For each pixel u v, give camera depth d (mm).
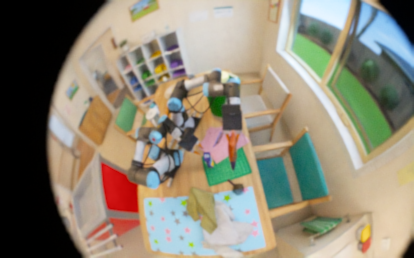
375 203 439
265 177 1096
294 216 1309
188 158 845
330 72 867
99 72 2511
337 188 903
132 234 1003
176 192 730
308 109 1231
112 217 498
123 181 969
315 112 1123
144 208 644
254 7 1169
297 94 1371
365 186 570
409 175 179
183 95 572
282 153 1189
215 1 980
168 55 1531
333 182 964
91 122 1244
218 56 1978
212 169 814
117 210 623
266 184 1066
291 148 1023
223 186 767
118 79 2317
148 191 709
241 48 1912
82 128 983
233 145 483
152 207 658
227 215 644
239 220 669
